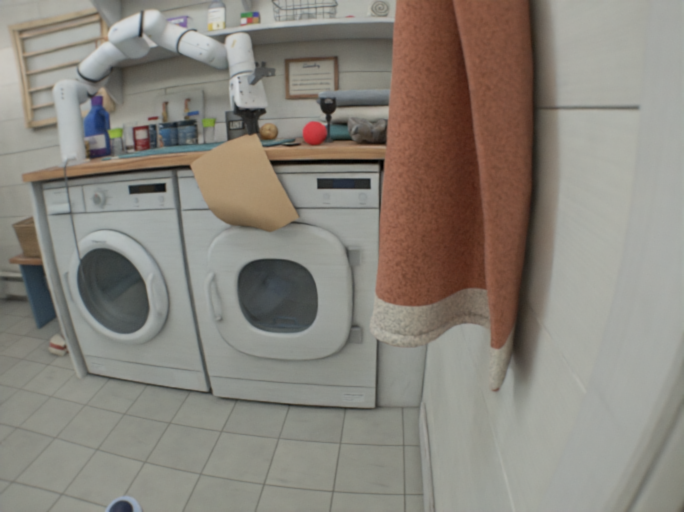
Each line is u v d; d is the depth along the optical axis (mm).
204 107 1703
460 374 727
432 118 373
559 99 296
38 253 1675
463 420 667
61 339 1661
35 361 1557
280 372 1341
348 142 1227
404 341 444
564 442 274
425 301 435
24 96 1687
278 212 1054
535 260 376
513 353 431
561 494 232
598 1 209
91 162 1180
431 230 410
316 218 1144
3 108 1764
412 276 425
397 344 448
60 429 1169
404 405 1385
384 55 1561
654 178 158
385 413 1359
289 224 1135
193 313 1336
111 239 1206
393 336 448
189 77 1656
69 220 1246
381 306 455
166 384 1451
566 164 298
